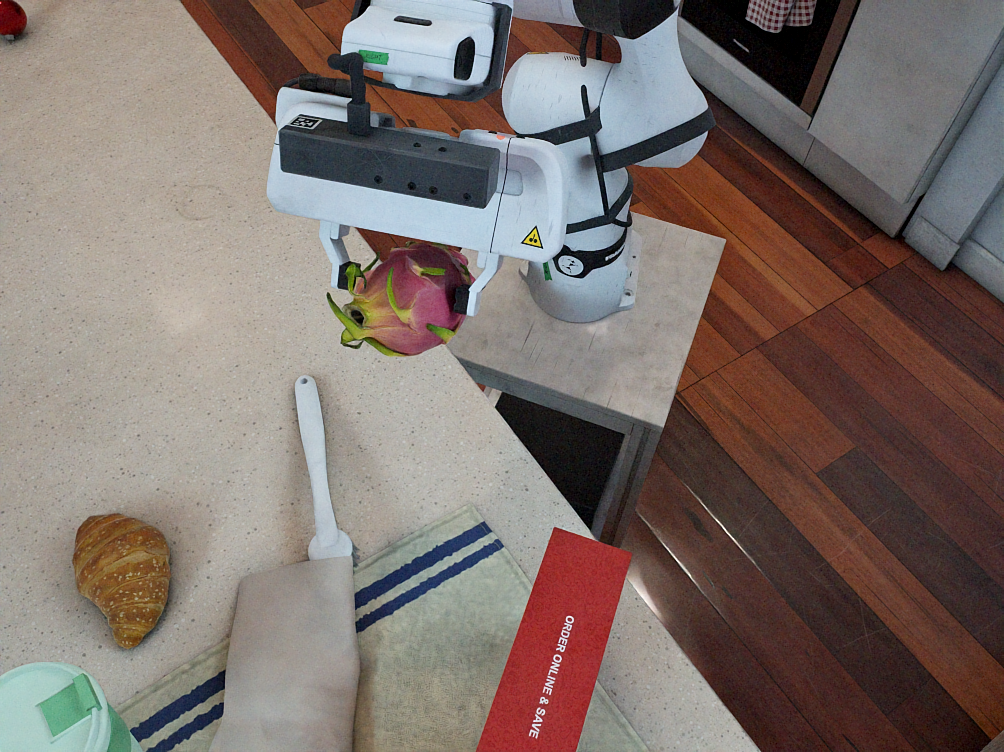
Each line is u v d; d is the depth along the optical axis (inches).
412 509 34.90
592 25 22.48
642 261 53.66
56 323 39.90
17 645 31.37
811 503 74.97
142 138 47.41
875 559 72.10
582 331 50.35
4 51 51.58
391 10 19.71
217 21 113.76
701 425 79.31
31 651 31.26
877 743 63.69
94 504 34.68
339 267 23.05
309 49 110.74
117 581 31.02
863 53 84.09
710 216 95.03
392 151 18.72
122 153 46.67
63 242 42.82
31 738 23.86
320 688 29.71
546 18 23.08
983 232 87.70
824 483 76.14
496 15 20.09
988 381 83.00
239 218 44.07
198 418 37.13
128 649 31.39
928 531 73.70
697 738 30.10
